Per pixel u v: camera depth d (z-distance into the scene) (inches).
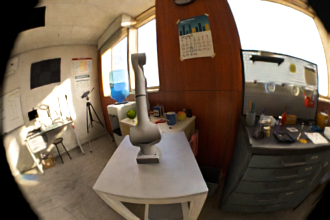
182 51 34.34
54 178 20.42
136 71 15.21
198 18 26.71
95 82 80.71
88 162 47.73
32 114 20.53
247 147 14.00
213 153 38.36
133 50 56.72
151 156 13.37
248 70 23.08
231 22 21.59
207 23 25.98
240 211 15.24
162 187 9.06
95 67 77.43
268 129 15.02
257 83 22.52
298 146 7.08
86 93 59.78
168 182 9.78
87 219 11.48
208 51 29.57
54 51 32.18
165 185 9.35
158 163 13.22
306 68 8.90
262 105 23.04
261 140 13.42
